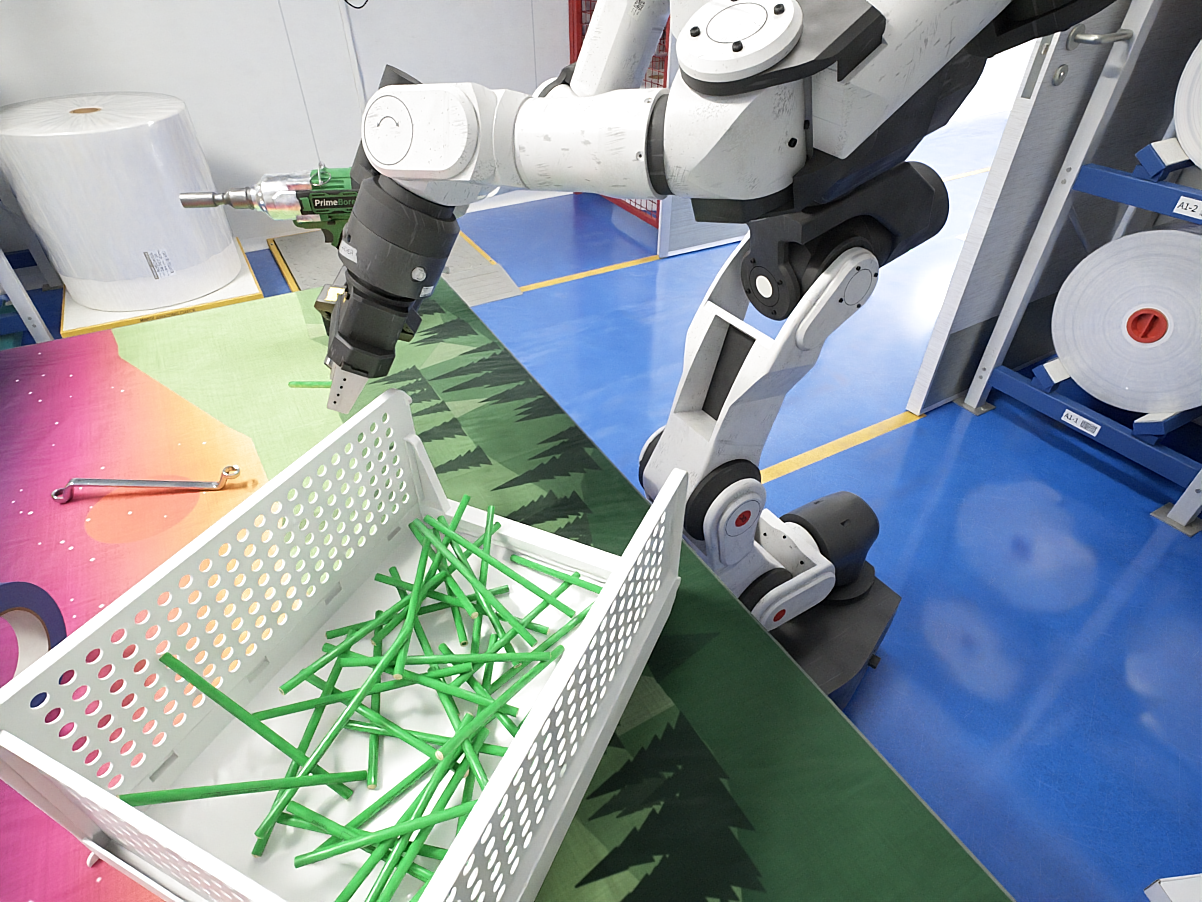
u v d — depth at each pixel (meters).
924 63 0.451
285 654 0.622
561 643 0.643
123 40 2.700
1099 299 1.897
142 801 0.418
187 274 2.543
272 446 0.895
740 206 0.497
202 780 0.545
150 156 2.312
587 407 2.274
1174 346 1.782
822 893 0.491
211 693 0.504
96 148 2.206
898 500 1.916
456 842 0.347
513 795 0.409
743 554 1.057
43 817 0.535
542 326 2.712
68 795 0.449
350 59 3.083
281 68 2.989
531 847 0.471
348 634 0.595
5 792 0.551
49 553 0.750
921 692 1.452
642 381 2.398
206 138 2.996
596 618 0.454
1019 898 1.157
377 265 0.581
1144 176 1.677
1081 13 0.508
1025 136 1.697
